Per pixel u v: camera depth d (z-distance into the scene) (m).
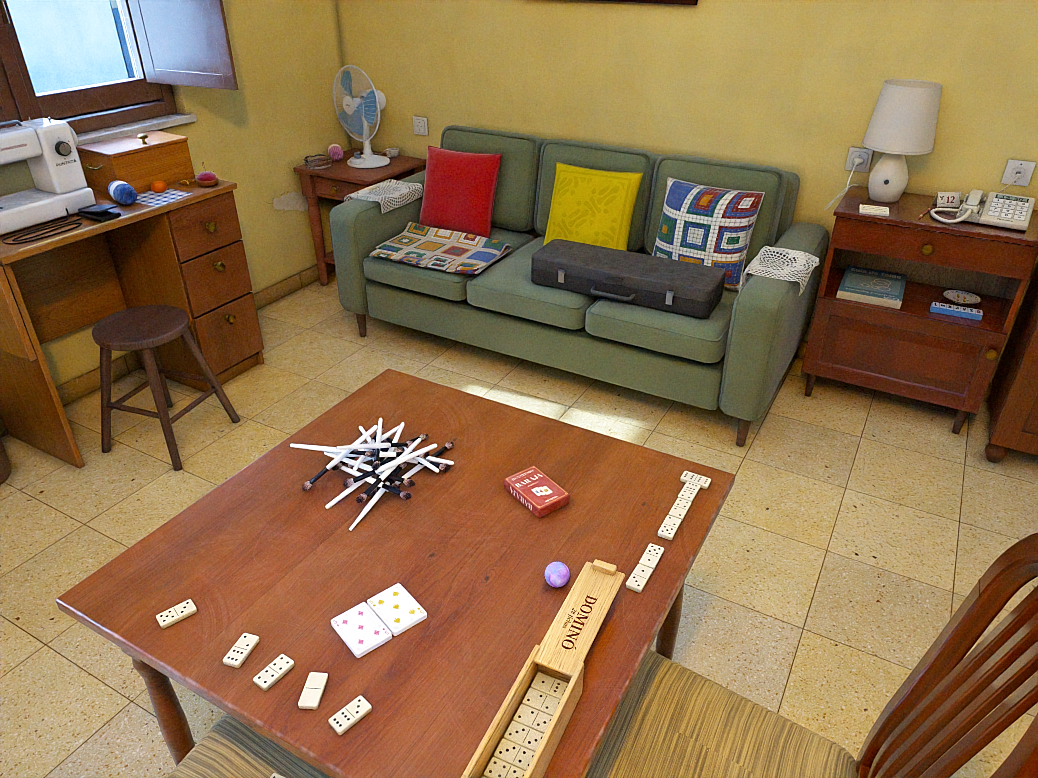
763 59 2.751
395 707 0.911
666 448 2.633
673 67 2.919
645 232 2.975
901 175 2.540
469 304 2.945
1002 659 0.797
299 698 0.921
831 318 2.711
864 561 2.162
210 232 2.718
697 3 2.774
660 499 1.247
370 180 3.344
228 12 3.051
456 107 3.472
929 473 2.515
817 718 1.729
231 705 0.913
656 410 2.843
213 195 2.674
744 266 2.816
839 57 2.630
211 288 2.786
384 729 0.886
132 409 2.490
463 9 3.237
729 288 2.728
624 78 3.031
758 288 2.340
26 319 2.243
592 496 1.253
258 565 1.114
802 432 2.720
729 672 1.835
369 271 3.040
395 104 3.630
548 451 1.362
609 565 1.030
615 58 3.013
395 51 3.497
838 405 2.877
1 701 1.760
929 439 2.685
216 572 1.102
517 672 0.954
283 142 3.476
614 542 1.159
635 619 1.029
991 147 2.531
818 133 2.772
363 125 3.488
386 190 3.213
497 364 3.142
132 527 2.276
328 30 3.540
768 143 2.874
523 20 3.128
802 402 2.895
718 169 2.762
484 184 3.121
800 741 1.163
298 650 0.983
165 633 1.006
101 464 2.544
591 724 0.892
